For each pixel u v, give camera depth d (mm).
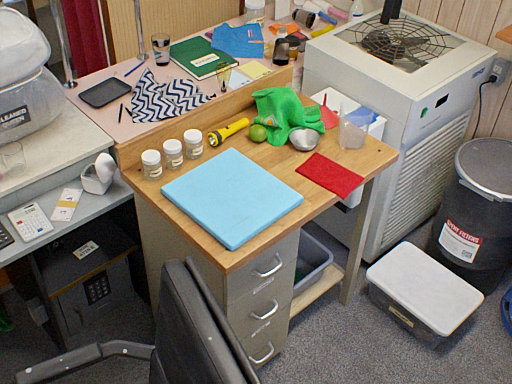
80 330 2500
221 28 2697
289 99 2019
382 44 2376
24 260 2050
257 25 2706
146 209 1984
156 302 2389
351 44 2595
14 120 1980
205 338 1221
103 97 2291
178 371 1410
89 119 2189
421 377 2377
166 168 1933
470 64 2278
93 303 2448
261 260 1822
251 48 2593
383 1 2702
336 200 1878
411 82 2169
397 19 2649
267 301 2018
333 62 2308
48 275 2197
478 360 2440
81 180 2087
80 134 2121
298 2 2917
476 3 2357
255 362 2164
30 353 2419
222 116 2116
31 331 2496
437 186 2781
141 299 2630
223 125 2114
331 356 2439
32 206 1959
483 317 2599
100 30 2848
